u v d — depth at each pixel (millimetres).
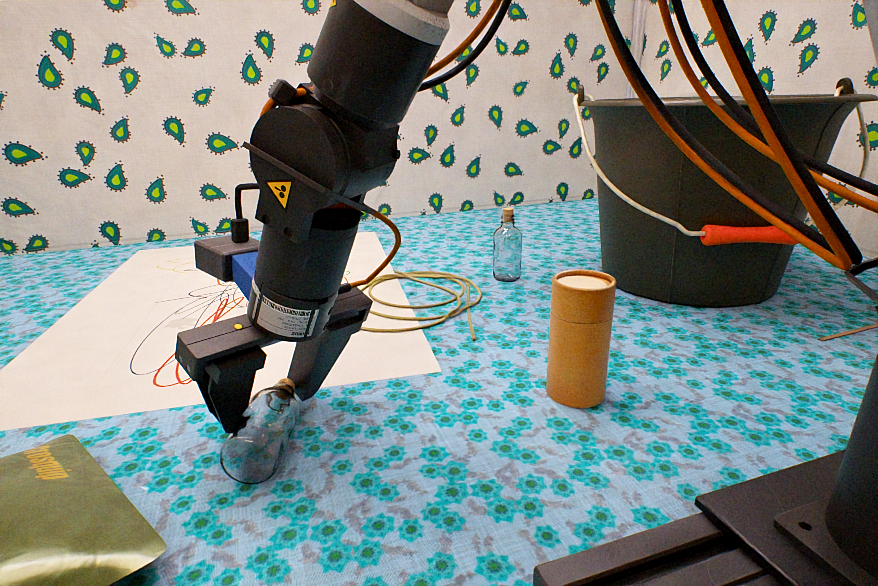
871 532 218
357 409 441
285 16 953
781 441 385
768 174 544
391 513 329
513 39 1100
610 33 304
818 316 593
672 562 250
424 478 359
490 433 405
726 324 580
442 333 578
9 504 285
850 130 793
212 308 667
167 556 302
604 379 433
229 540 312
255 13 936
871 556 219
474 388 467
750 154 535
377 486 353
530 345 545
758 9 906
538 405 439
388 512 330
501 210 1187
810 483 279
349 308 408
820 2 808
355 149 281
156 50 907
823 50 814
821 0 807
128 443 405
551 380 442
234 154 1001
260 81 974
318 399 457
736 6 946
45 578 251
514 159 1190
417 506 334
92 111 906
